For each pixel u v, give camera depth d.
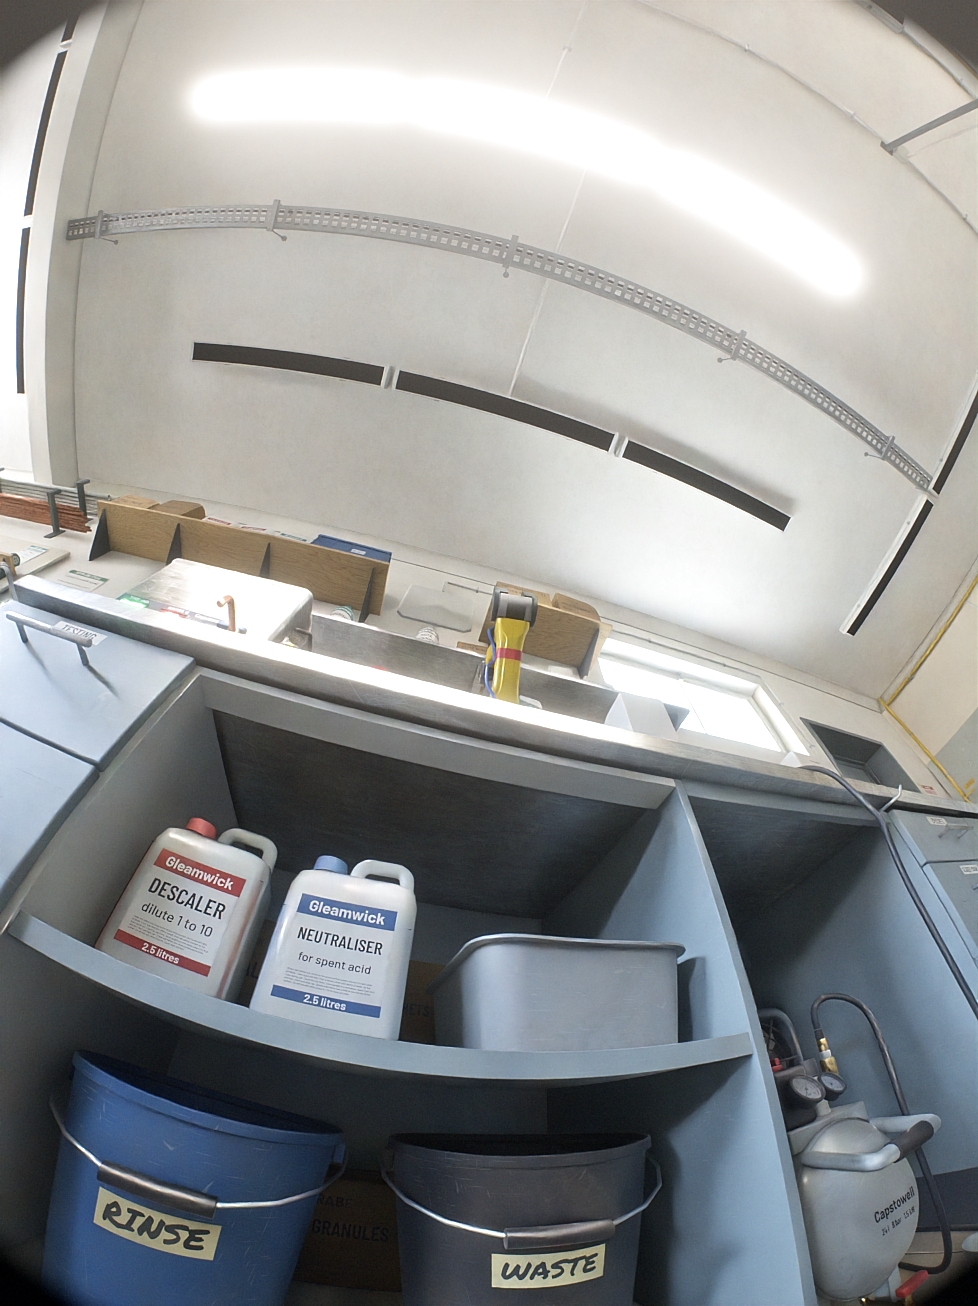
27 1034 0.179
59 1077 0.182
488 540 2.415
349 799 0.661
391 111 1.026
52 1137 0.159
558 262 1.446
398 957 0.365
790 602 2.551
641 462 2.054
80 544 1.601
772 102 0.831
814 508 2.167
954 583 2.331
